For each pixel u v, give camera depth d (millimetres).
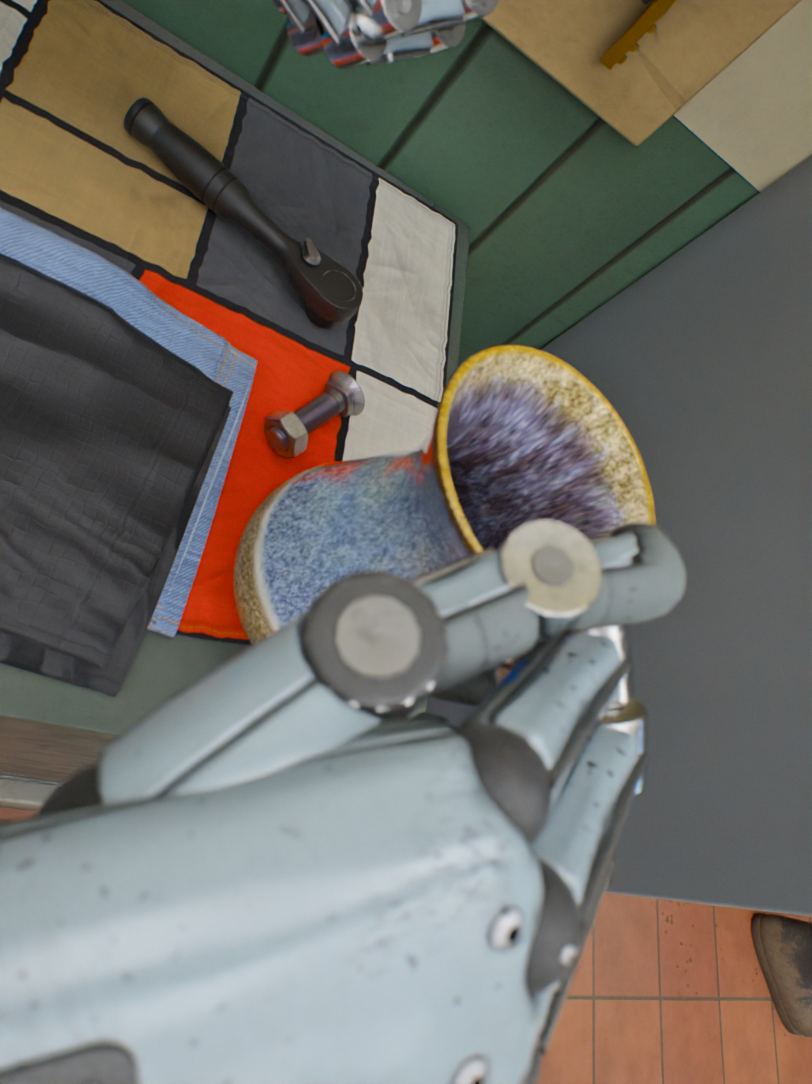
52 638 295
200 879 84
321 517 277
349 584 115
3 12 373
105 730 304
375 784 94
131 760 97
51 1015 77
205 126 425
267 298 414
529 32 405
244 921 84
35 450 305
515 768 102
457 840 93
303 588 279
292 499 298
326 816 91
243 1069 84
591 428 263
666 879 401
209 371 367
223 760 95
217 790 93
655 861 410
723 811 386
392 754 99
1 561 287
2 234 322
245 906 84
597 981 1466
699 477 469
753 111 454
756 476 433
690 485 473
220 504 361
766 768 373
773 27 409
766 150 476
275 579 288
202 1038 82
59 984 77
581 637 148
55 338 323
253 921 84
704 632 430
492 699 120
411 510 238
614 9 390
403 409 448
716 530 445
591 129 478
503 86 456
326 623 112
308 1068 87
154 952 80
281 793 92
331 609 113
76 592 299
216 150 425
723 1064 1590
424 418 456
